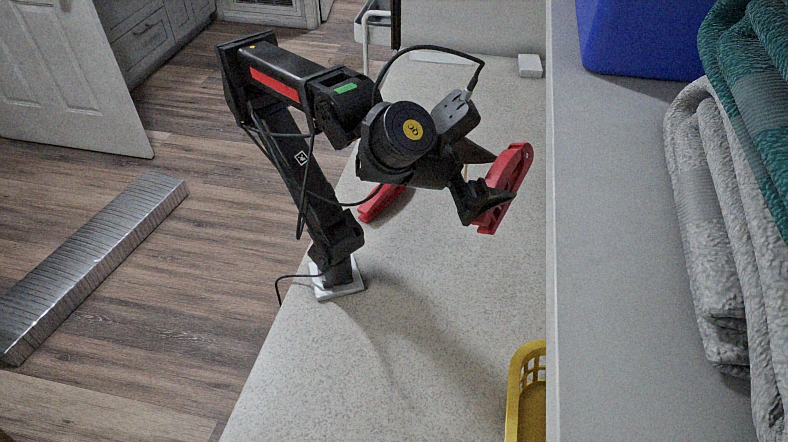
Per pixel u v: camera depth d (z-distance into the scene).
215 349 1.855
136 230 2.195
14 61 2.404
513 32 1.494
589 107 0.326
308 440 0.707
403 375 0.779
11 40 2.313
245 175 2.581
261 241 2.248
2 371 1.789
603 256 0.233
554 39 0.398
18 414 1.677
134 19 3.019
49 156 2.692
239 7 3.861
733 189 0.215
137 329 1.916
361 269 0.932
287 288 2.058
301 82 0.610
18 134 2.748
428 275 0.922
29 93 2.523
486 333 0.833
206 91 3.181
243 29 3.843
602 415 0.179
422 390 0.761
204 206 2.412
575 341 0.201
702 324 0.200
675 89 0.342
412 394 0.756
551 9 0.441
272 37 0.743
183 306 1.993
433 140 0.538
